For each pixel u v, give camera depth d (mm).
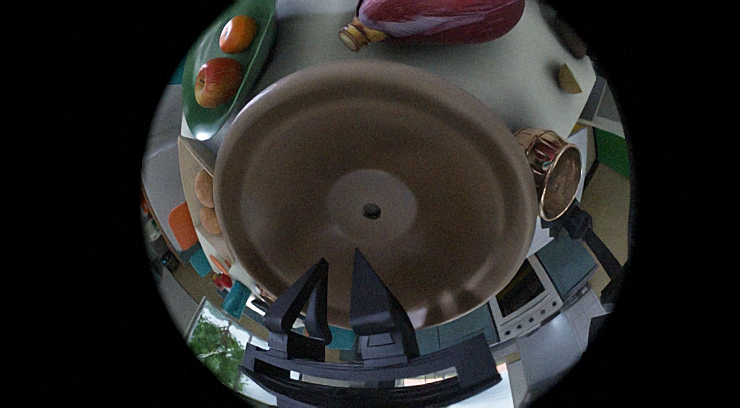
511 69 116
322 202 199
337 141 123
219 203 72
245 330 1085
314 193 183
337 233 226
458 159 102
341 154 148
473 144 79
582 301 402
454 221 169
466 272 160
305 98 54
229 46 53
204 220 189
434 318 165
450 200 159
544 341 495
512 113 147
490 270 132
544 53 81
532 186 60
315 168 153
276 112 56
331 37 109
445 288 178
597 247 125
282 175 128
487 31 59
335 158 152
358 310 59
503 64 115
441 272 189
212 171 132
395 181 190
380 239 236
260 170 100
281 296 78
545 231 413
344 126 100
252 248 126
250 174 93
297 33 97
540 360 367
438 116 71
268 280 138
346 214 215
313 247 203
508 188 81
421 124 83
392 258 232
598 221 578
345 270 222
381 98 68
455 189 141
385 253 236
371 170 183
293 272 173
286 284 161
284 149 101
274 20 51
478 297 135
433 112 68
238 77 97
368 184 192
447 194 157
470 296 147
